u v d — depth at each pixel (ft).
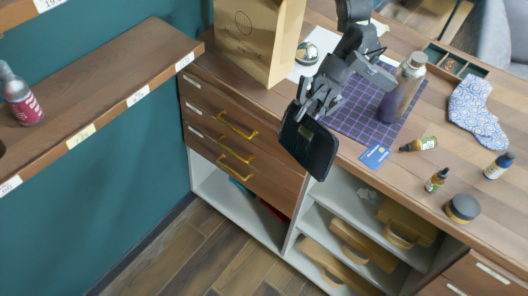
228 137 4.639
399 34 4.783
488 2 6.526
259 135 4.221
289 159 4.168
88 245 5.023
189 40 3.597
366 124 3.968
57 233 4.403
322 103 3.276
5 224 3.746
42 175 3.752
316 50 4.319
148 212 5.818
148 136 4.751
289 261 6.015
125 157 4.611
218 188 6.592
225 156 4.981
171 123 5.004
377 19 4.906
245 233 6.577
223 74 4.186
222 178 6.704
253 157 4.554
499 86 4.418
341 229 5.147
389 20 4.912
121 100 3.097
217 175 6.728
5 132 2.896
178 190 6.231
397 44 4.682
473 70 4.505
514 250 3.370
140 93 3.207
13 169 2.744
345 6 2.967
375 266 5.086
